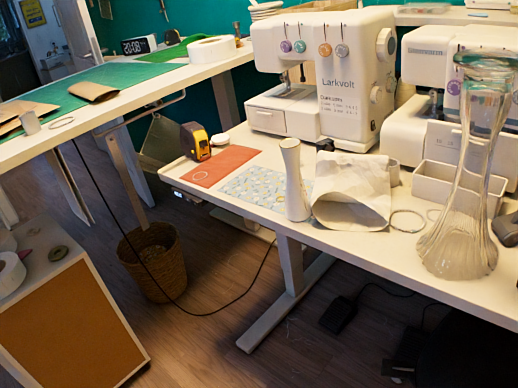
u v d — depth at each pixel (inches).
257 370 50.21
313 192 27.97
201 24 66.66
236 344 53.73
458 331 26.13
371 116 30.92
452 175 25.39
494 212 21.94
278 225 26.19
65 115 33.86
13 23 269.68
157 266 62.47
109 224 89.34
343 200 25.59
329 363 49.27
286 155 23.18
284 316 57.08
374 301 57.03
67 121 31.80
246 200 29.08
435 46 23.62
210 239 77.84
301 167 32.27
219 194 30.66
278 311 57.04
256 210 27.80
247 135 40.30
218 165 35.13
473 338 24.97
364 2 43.84
